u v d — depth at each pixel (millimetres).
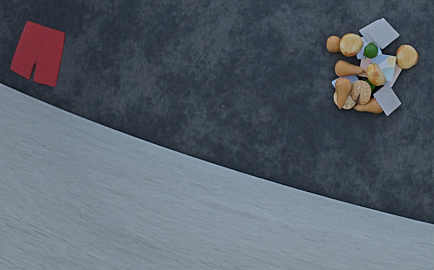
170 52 2258
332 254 1155
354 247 1298
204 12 2285
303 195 2032
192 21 2278
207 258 842
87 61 2246
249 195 1654
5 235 560
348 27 2285
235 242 1012
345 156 2211
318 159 2208
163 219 1000
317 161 2207
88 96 2224
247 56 2261
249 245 1023
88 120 2176
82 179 1067
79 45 2255
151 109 2223
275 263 946
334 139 2220
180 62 2253
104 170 1260
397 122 2234
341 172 2202
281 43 2271
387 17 2294
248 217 1302
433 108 2244
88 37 2261
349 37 2176
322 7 2295
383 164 2209
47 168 1025
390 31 2251
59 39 2254
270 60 2261
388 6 2301
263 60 2260
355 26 2286
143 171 1454
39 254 558
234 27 2278
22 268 493
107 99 2224
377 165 2208
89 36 2262
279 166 2201
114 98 2225
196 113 2224
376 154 2215
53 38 2254
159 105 2226
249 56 2262
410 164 2211
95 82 2233
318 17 2289
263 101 2237
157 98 2230
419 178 2204
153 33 2268
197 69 2250
